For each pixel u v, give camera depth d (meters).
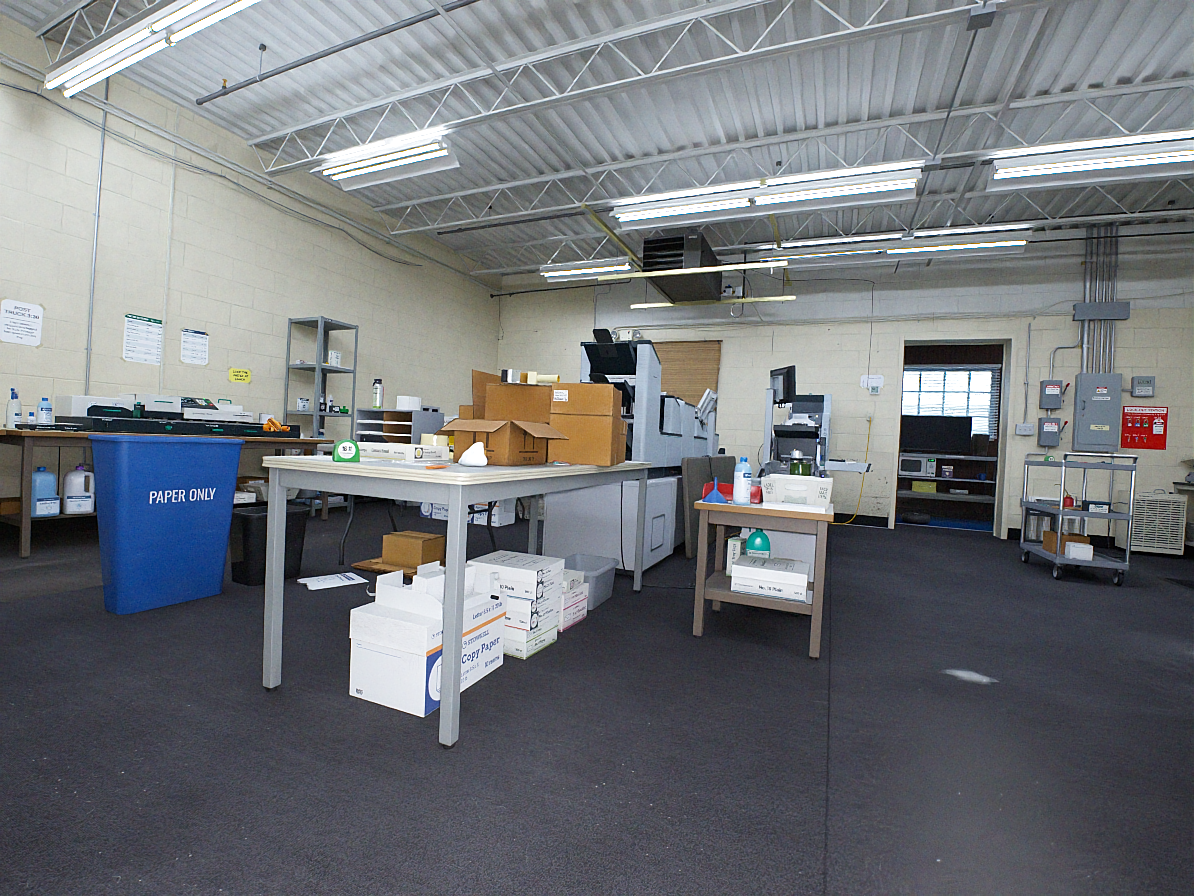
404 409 3.450
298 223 5.272
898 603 3.061
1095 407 5.440
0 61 3.195
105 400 3.555
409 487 1.471
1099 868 1.062
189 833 1.052
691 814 1.209
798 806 1.250
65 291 3.645
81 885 0.903
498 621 1.941
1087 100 3.510
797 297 6.753
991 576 3.886
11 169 3.334
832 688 1.905
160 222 4.164
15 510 3.173
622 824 1.166
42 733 1.342
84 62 3.015
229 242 4.671
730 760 1.432
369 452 1.949
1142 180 4.474
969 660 2.218
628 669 1.995
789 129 4.280
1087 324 5.497
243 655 1.916
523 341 8.367
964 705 1.802
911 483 7.737
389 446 1.904
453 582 1.406
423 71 3.742
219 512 2.550
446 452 2.048
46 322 3.561
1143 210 5.142
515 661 2.015
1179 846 1.123
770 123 4.216
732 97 3.867
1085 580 3.867
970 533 6.179
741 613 2.749
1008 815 1.231
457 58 3.601
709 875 1.031
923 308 6.187
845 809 1.244
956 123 4.038
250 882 0.947
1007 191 4.885
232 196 4.666
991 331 5.912
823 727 1.626
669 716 1.657
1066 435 5.626
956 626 2.674
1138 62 3.235
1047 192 4.890
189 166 4.327
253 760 1.310
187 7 2.560
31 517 3.074
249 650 1.963
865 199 4.214
